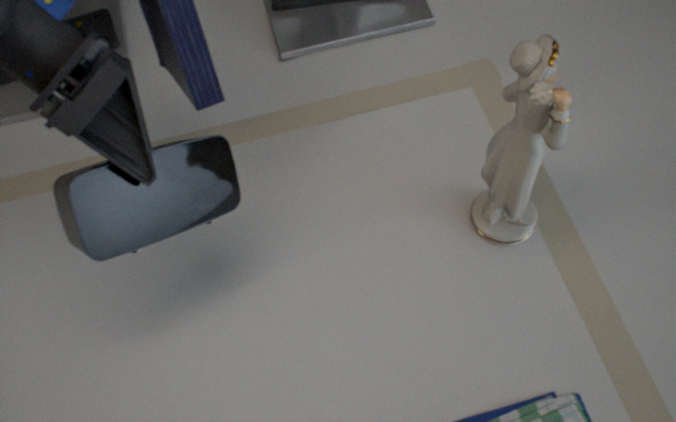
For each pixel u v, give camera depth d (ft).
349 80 2.857
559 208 2.469
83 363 2.283
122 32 3.041
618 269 2.331
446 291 2.331
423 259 2.400
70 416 2.192
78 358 2.293
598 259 2.355
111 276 2.448
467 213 2.485
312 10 3.034
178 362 2.263
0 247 2.543
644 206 2.452
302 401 2.167
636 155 2.567
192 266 2.447
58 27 1.760
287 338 2.281
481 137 2.659
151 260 2.471
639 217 2.430
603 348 2.191
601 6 2.983
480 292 2.321
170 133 2.773
